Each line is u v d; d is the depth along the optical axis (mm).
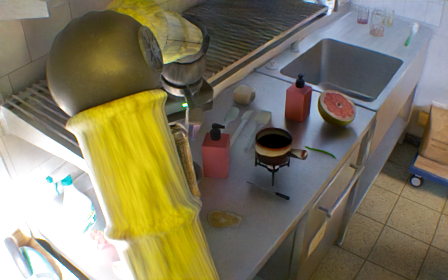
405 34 2321
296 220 1199
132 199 316
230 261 1072
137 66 308
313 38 2230
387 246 2175
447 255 2085
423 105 2712
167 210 323
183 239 330
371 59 2142
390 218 2340
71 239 1137
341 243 2199
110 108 301
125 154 311
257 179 1326
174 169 335
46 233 1154
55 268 1077
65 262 1260
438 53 2451
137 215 317
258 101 1703
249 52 1102
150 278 326
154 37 341
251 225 1171
